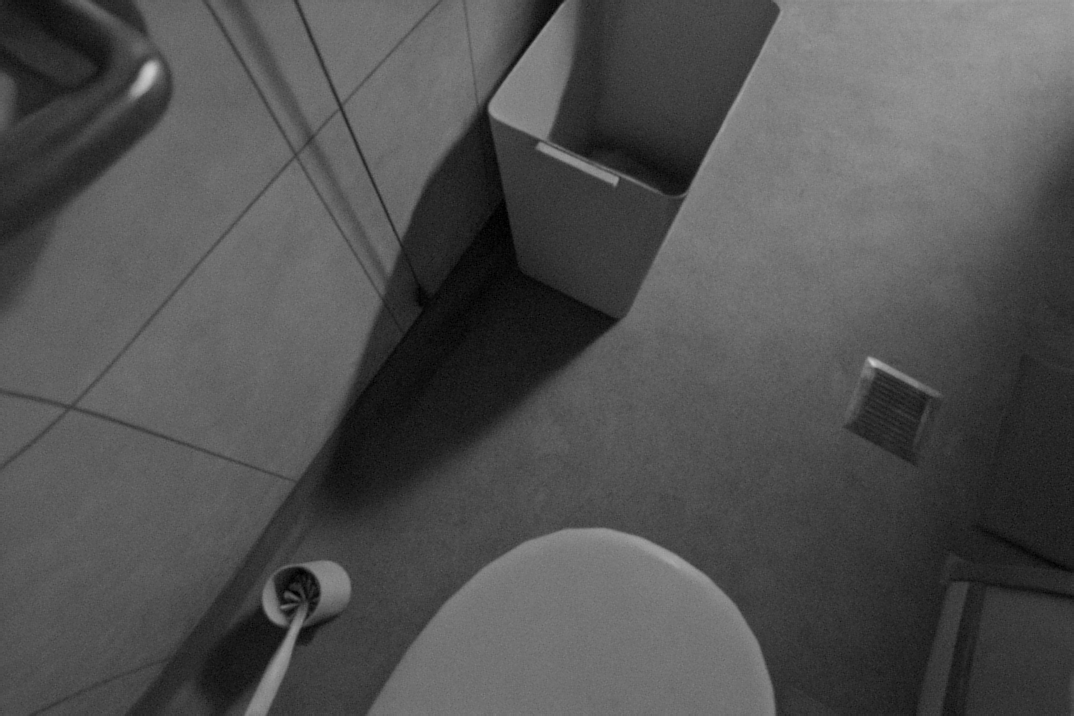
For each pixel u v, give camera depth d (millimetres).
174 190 452
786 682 937
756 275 1212
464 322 1150
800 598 986
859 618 976
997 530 1028
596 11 971
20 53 334
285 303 662
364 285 804
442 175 853
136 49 326
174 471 622
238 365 638
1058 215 1296
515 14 813
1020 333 1185
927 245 1255
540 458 1057
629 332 1155
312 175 597
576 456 1061
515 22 825
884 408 1115
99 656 674
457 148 855
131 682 764
